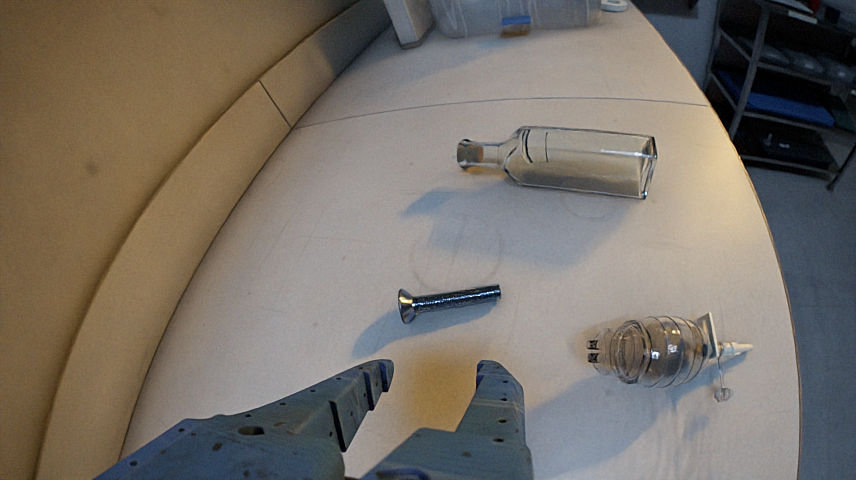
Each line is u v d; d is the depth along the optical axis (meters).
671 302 0.161
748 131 0.986
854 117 0.851
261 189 0.382
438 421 0.167
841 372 0.449
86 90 0.180
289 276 0.271
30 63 0.109
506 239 0.226
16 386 0.111
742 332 0.131
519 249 0.218
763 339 0.122
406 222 0.265
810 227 0.781
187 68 0.294
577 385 0.155
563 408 0.151
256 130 0.398
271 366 0.221
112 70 0.203
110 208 0.234
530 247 0.216
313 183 0.346
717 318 0.143
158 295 0.281
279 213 0.334
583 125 0.272
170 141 0.295
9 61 0.086
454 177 0.280
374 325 0.217
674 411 0.127
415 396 0.180
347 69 0.558
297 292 0.257
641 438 0.126
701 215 0.183
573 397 0.152
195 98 0.316
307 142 0.414
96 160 0.211
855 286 0.542
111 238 0.237
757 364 0.117
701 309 0.150
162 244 0.285
